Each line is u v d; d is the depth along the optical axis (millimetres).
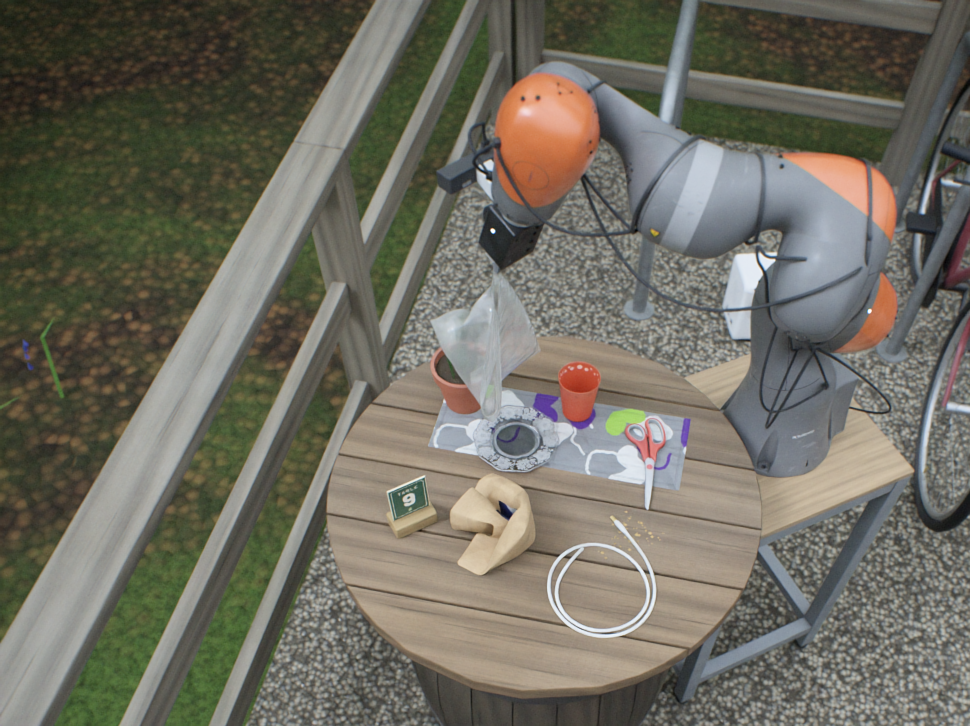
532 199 1171
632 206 1161
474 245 3367
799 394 1692
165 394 1611
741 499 1676
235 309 1729
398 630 1504
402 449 1703
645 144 1129
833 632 2573
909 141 3497
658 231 1145
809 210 1126
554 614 1532
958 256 2864
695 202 1108
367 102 2096
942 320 3264
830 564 2694
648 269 3044
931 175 3371
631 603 1550
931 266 2827
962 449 2950
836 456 1872
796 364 1666
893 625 2594
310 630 2505
